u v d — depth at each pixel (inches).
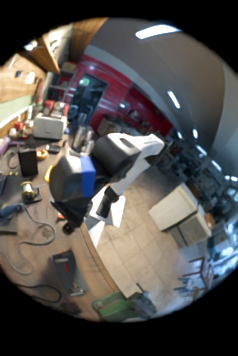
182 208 51.84
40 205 11.09
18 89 9.33
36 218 9.25
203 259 26.32
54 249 7.57
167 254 42.55
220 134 58.48
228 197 126.79
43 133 20.78
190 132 208.75
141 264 33.19
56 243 8.43
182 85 59.13
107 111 130.11
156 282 22.76
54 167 4.72
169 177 170.31
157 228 60.20
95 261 8.90
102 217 17.38
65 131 30.70
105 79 87.13
